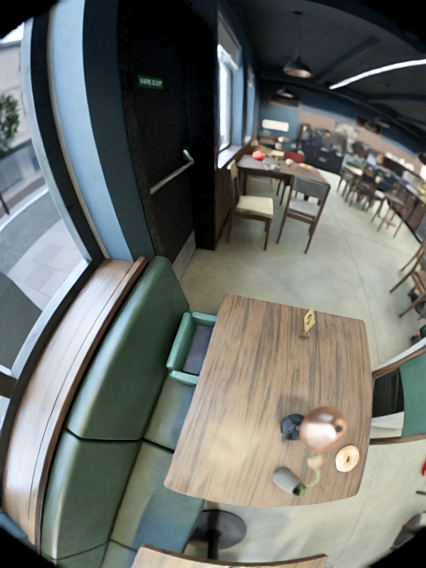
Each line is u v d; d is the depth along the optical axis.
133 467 0.473
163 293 0.695
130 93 0.310
